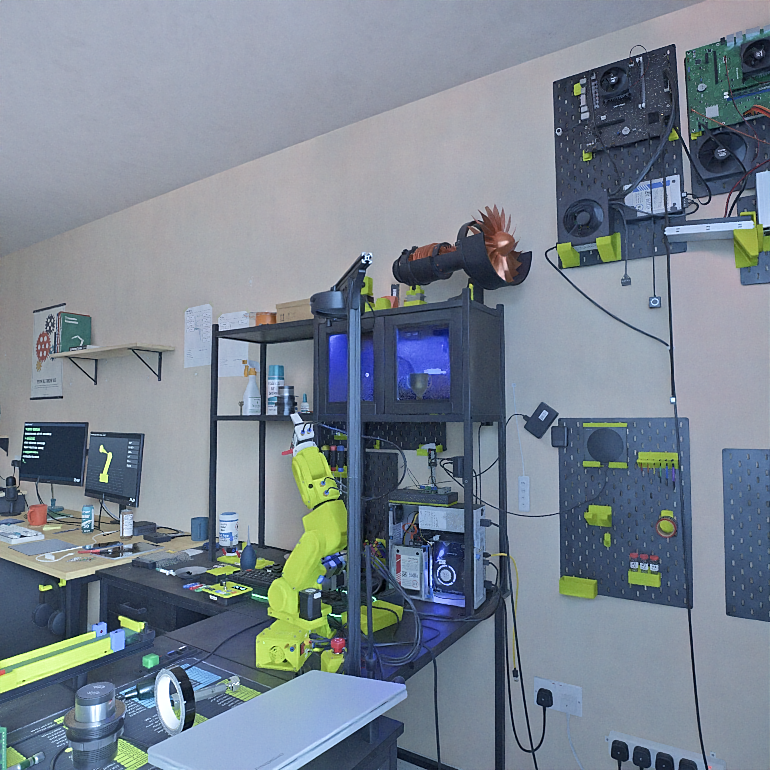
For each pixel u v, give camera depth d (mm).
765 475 1369
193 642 1317
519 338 1760
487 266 1530
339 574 1440
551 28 1631
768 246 1387
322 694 940
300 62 1796
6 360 3800
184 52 1736
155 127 2195
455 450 1864
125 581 1829
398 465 1985
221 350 2541
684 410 1491
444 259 1708
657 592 1492
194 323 2660
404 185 2032
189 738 827
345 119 2152
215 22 1602
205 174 2635
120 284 3040
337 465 2121
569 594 1573
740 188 1429
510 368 1772
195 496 2594
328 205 2230
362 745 899
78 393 3231
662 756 1427
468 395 1522
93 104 2020
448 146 1937
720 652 1412
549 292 1714
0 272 3935
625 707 1530
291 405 1988
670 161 1527
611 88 1548
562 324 1687
